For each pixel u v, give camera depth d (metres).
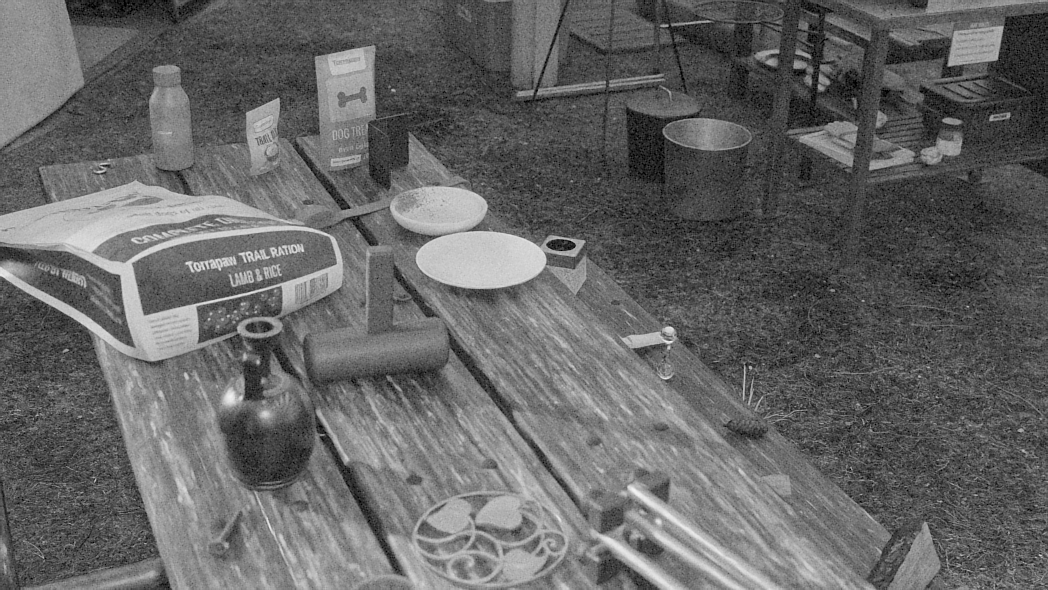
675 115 4.508
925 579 2.047
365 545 1.599
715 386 2.568
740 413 2.485
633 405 1.892
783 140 4.305
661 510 1.506
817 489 2.279
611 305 2.849
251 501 1.669
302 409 1.669
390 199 2.502
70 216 2.161
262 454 1.651
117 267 1.901
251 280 2.007
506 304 2.150
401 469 1.738
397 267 2.268
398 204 2.416
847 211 4.008
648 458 1.778
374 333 1.910
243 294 2.000
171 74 2.526
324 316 2.099
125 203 2.214
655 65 5.642
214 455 1.755
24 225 2.228
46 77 4.987
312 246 2.108
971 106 4.183
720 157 4.245
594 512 1.508
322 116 2.574
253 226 2.044
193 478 1.709
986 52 3.895
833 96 4.963
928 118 4.358
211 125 5.002
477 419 1.849
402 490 1.698
